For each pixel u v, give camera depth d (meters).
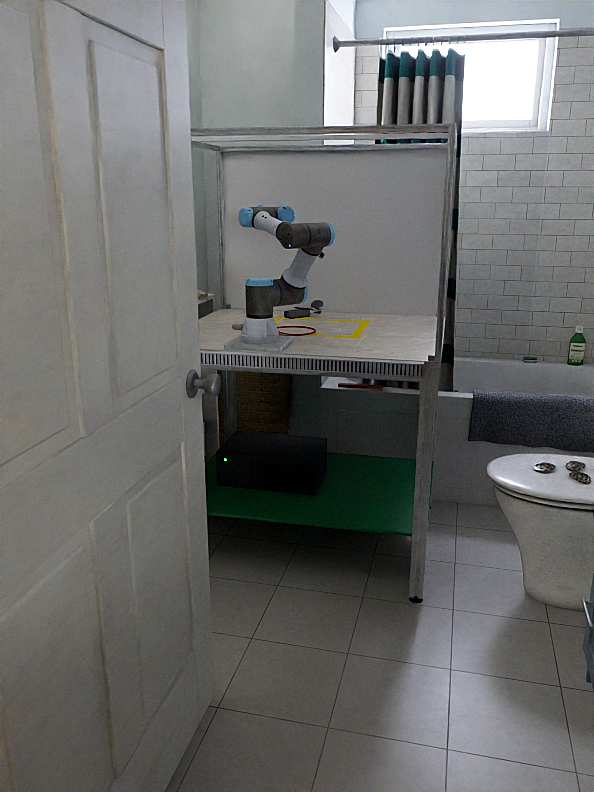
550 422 2.833
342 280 2.825
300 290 2.232
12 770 0.990
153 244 1.314
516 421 2.857
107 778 1.294
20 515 0.959
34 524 0.993
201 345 2.244
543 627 2.171
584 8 3.042
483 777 1.614
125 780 1.351
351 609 2.263
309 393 3.058
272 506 2.475
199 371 1.586
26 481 0.967
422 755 1.676
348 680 1.933
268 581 2.425
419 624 2.185
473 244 3.428
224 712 1.814
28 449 0.973
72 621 1.120
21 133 0.908
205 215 3.715
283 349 2.189
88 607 1.168
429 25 3.205
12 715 0.978
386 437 3.030
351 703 1.846
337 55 2.878
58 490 1.048
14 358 0.927
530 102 3.295
